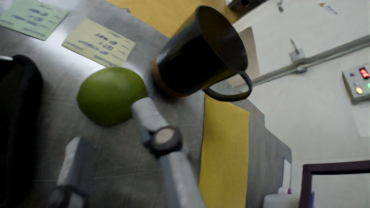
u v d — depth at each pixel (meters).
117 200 0.121
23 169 0.063
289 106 0.996
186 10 1.825
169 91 0.172
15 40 0.079
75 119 0.117
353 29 0.519
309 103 0.842
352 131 0.496
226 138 0.254
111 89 0.094
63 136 0.105
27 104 0.071
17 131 0.059
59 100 0.109
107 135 0.135
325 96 0.736
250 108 0.354
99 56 0.145
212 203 0.196
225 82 0.301
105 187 0.118
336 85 0.672
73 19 0.128
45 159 0.088
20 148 0.060
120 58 0.162
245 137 0.298
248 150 0.302
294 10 1.100
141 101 0.071
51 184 0.085
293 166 0.774
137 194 0.137
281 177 0.529
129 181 0.136
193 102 0.225
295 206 0.271
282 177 0.536
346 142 0.511
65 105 0.113
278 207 0.313
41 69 0.099
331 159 0.561
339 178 0.468
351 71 0.542
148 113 0.061
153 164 0.160
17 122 0.060
